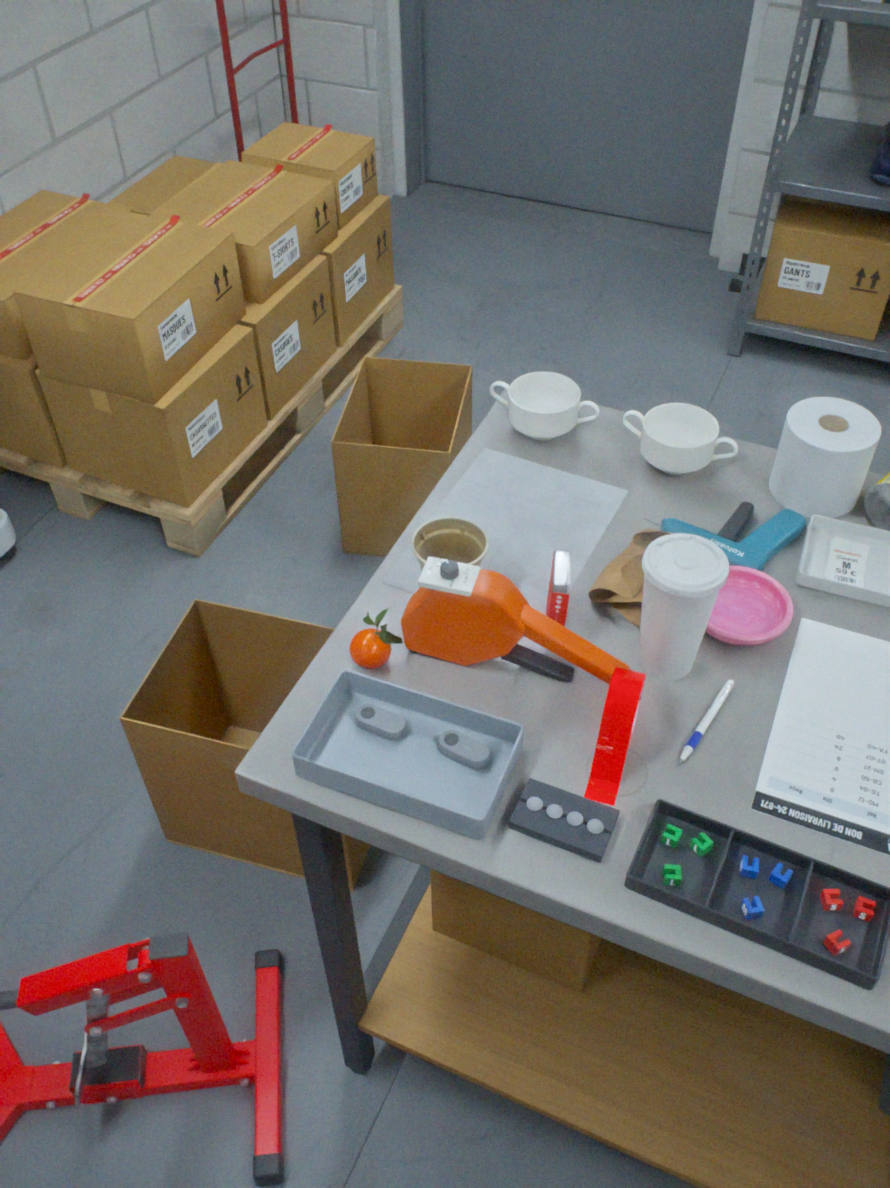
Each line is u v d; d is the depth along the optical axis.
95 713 2.338
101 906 2.012
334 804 1.110
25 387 2.550
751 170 3.381
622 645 1.259
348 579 2.620
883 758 1.138
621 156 3.775
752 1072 1.568
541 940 1.588
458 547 1.317
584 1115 1.530
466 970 1.685
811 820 1.086
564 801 1.091
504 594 1.151
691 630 1.150
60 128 2.959
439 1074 1.786
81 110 3.012
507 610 1.148
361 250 3.036
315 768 1.105
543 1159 1.691
